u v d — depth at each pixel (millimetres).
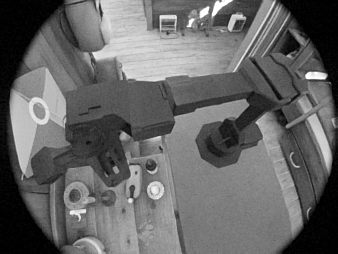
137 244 463
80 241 406
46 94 461
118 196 524
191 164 601
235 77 217
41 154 191
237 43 2099
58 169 189
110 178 229
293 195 1247
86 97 149
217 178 584
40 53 475
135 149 1045
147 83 170
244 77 221
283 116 1560
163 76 1726
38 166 188
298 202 1219
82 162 739
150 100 160
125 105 152
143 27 2115
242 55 1325
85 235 459
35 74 416
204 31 2162
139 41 1968
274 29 1049
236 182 581
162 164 582
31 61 422
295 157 1238
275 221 521
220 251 475
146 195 532
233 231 505
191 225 509
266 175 598
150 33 2057
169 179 1052
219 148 550
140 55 1851
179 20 2070
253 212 535
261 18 992
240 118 437
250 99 222
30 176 375
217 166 595
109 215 495
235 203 547
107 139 222
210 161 601
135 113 149
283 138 1363
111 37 1984
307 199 1101
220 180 581
